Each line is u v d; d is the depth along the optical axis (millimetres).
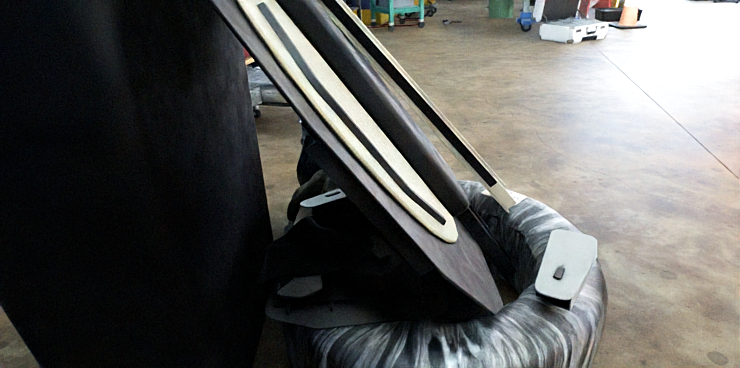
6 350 926
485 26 4704
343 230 797
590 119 2022
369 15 5104
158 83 517
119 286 553
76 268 536
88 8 409
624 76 2663
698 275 1042
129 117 463
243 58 886
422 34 4404
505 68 2975
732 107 2083
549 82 2615
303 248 769
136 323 583
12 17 402
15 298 553
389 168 561
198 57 645
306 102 477
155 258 537
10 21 404
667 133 1832
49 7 400
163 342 602
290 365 860
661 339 878
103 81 437
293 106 440
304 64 506
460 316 878
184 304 583
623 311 950
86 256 529
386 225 502
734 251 1116
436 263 535
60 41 414
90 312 570
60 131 455
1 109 441
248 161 890
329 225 803
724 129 1844
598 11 4709
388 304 723
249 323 848
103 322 579
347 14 759
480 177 921
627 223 1251
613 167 1572
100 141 462
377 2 5661
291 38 557
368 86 684
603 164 1597
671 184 1442
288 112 2308
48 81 431
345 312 710
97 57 426
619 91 2392
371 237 810
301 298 687
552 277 727
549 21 3892
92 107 445
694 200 1346
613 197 1384
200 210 627
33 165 471
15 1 396
